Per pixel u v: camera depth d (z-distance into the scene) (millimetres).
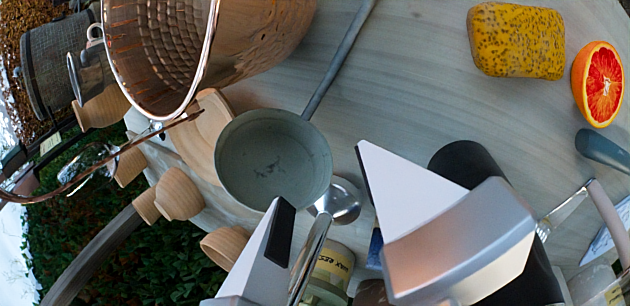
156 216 376
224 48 69
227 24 61
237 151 166
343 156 210
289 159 188
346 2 133
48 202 473
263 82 198
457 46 119
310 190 162
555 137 105
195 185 347
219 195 325
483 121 137
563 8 51
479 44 92
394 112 167
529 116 114
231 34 67
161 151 346
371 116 177
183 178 333
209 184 319
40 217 385
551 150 112
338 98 179
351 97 174
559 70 65
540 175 128
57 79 419
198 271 554
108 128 1222
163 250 630
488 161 116
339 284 242
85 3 1039
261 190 168
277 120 176
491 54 90
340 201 203
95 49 143
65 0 600
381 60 149
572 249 128
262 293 51
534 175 132
